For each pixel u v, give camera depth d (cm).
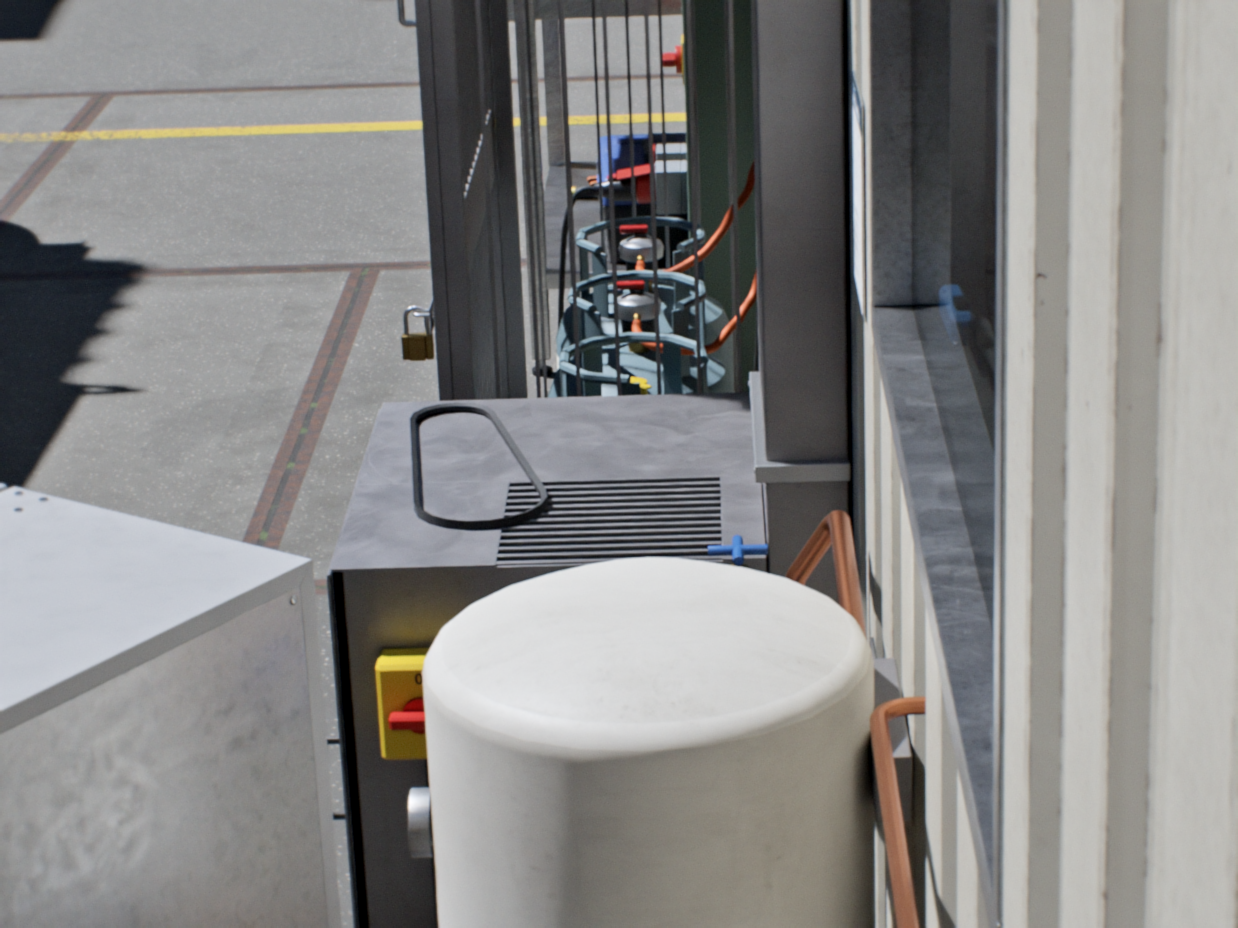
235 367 613.7
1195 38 90.0
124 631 257.9
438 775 240.9
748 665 233.6
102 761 254.0
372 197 745.2
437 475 362.8
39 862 249.7
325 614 483.7
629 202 592.5
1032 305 139.7
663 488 393.8
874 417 288.2
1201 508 91.3
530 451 369.9
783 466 331.6
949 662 196.9
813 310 326.8
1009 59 146.1
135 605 263.6
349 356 618.0
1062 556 142.4
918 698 235.5
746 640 235.9
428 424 381.4
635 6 578.7
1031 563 144.1
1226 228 85.5
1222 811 89.0
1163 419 110.1
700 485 356.6
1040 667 145.5
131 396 597.8
